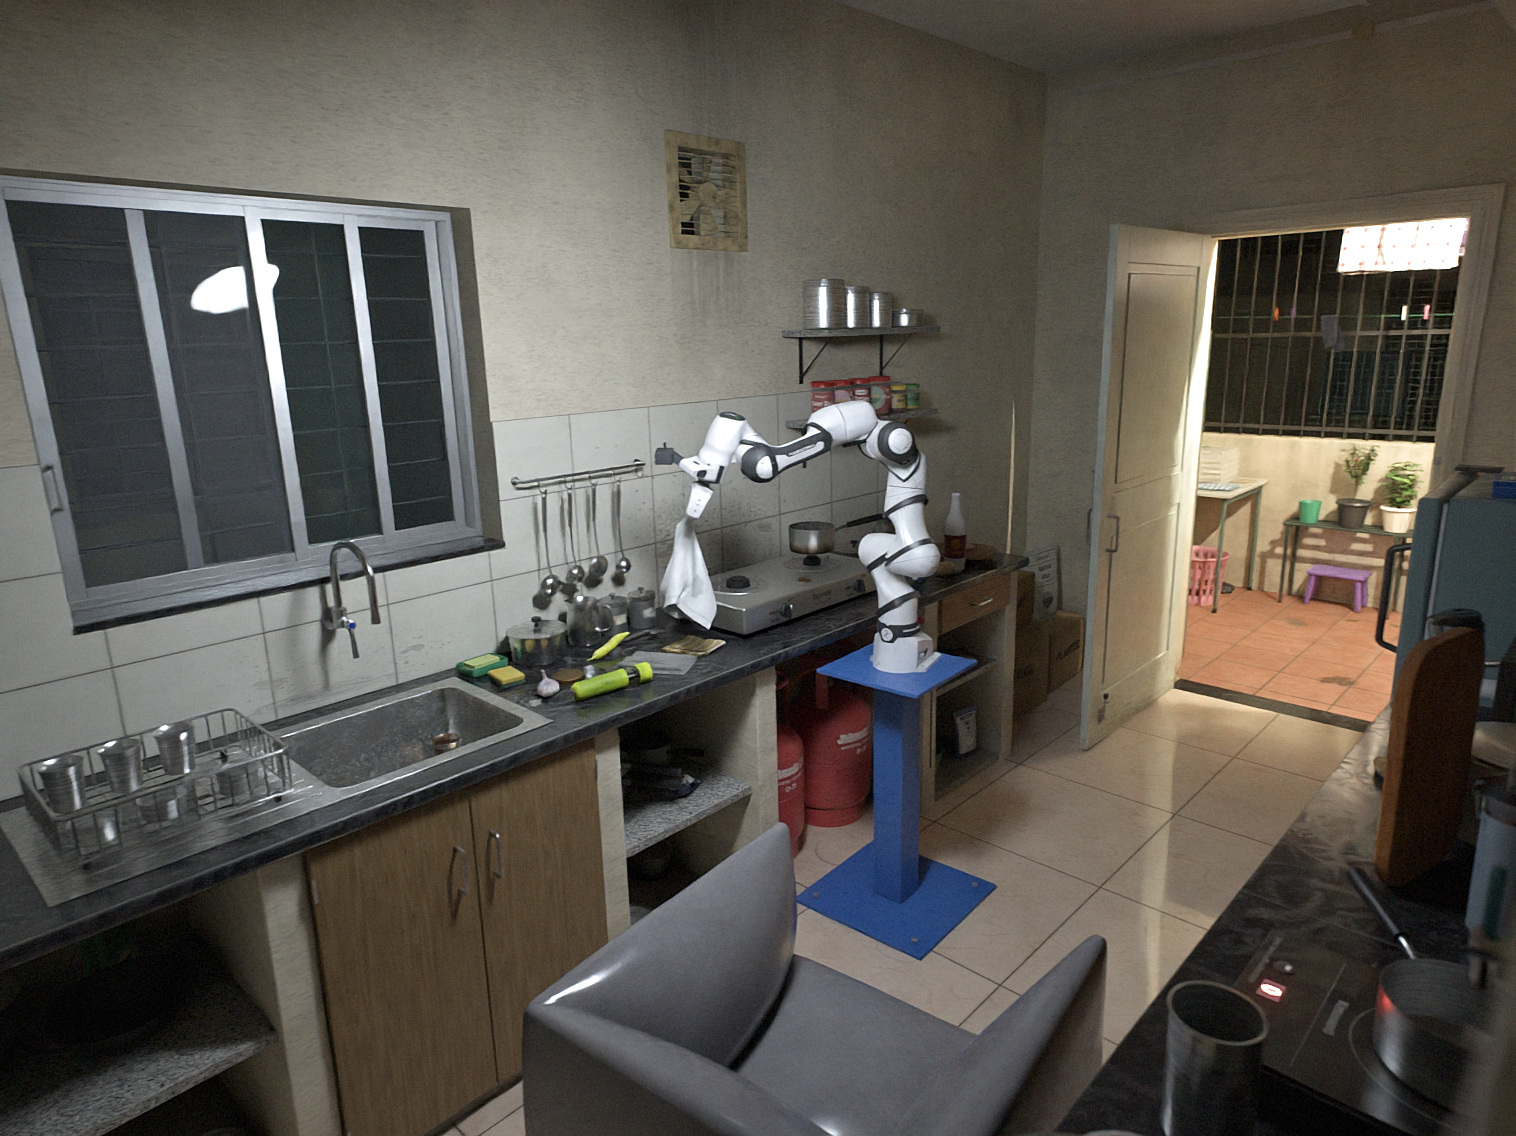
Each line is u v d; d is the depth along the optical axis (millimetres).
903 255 3845
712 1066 1380
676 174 2936
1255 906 1484
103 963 1958
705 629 2598
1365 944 1393
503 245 2562
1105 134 4306
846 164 3516
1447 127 3490
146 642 2079
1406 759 1449
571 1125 1428
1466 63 3424
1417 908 1474
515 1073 2277
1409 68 3533
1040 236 4600
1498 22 3349
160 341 2137
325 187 2218
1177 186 4140
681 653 2687
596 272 2789
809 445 2493
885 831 2885
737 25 3044
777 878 1880
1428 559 2292
